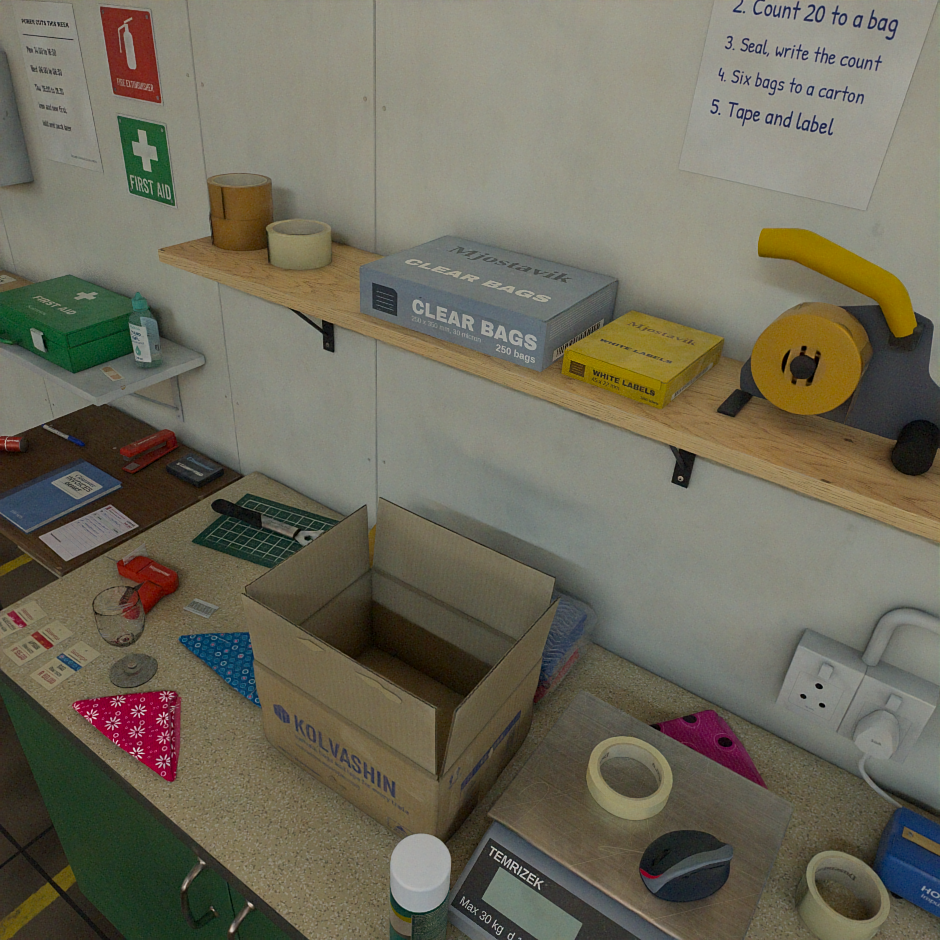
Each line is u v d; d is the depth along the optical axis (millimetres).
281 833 976
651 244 953
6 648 1204
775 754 1122
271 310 1422
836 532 970
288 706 998
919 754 1030
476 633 1094
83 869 1544
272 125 1232
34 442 1744
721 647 1148
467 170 1060
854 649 1020
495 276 968
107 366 1533
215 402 1655
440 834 939
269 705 1029
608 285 999
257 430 1608
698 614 1148
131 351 1589
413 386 1293
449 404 1262
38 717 1239
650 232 948
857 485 720
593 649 1279
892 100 749
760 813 927
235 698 1151
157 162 1433
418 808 920
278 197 1291
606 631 1271
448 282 940
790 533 1007
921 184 765
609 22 872
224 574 1380
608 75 898
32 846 1848
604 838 889
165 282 1579
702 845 850
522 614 1031
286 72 1171
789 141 817
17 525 1488
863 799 1065
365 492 1485
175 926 1296
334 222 1242
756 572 1061
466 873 889
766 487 1000
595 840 887
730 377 904
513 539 1307
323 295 1049
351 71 1102
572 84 927
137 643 1230
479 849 902
